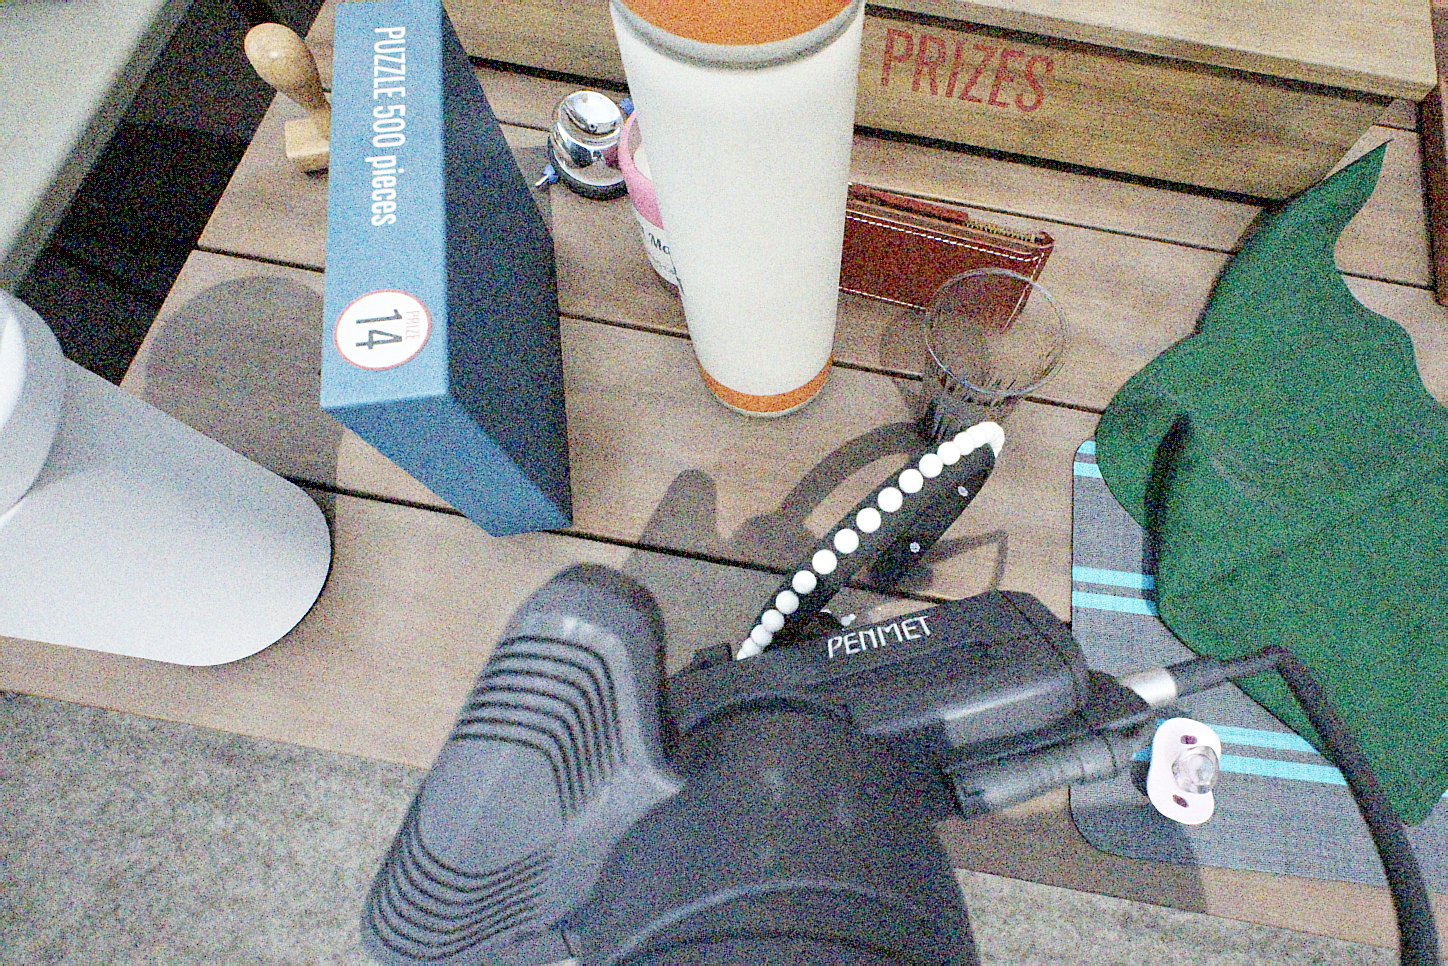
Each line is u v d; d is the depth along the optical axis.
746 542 0.373
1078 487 0.389
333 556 0.361
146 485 0.256
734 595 0.365
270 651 0.346
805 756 0.126
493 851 0.121
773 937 0.086
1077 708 0.171
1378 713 0.357
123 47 0.449
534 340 0.349
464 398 0.250
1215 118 0.396
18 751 1.013
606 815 0.123
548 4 0.401
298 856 0.991
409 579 0.359
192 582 0.284
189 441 0.285
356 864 0.991
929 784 0.170
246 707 0.338
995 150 0.456
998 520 0.383
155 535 0.262
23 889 0.963
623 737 0.119
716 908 0.093
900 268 0.384
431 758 0.335
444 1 0.411
